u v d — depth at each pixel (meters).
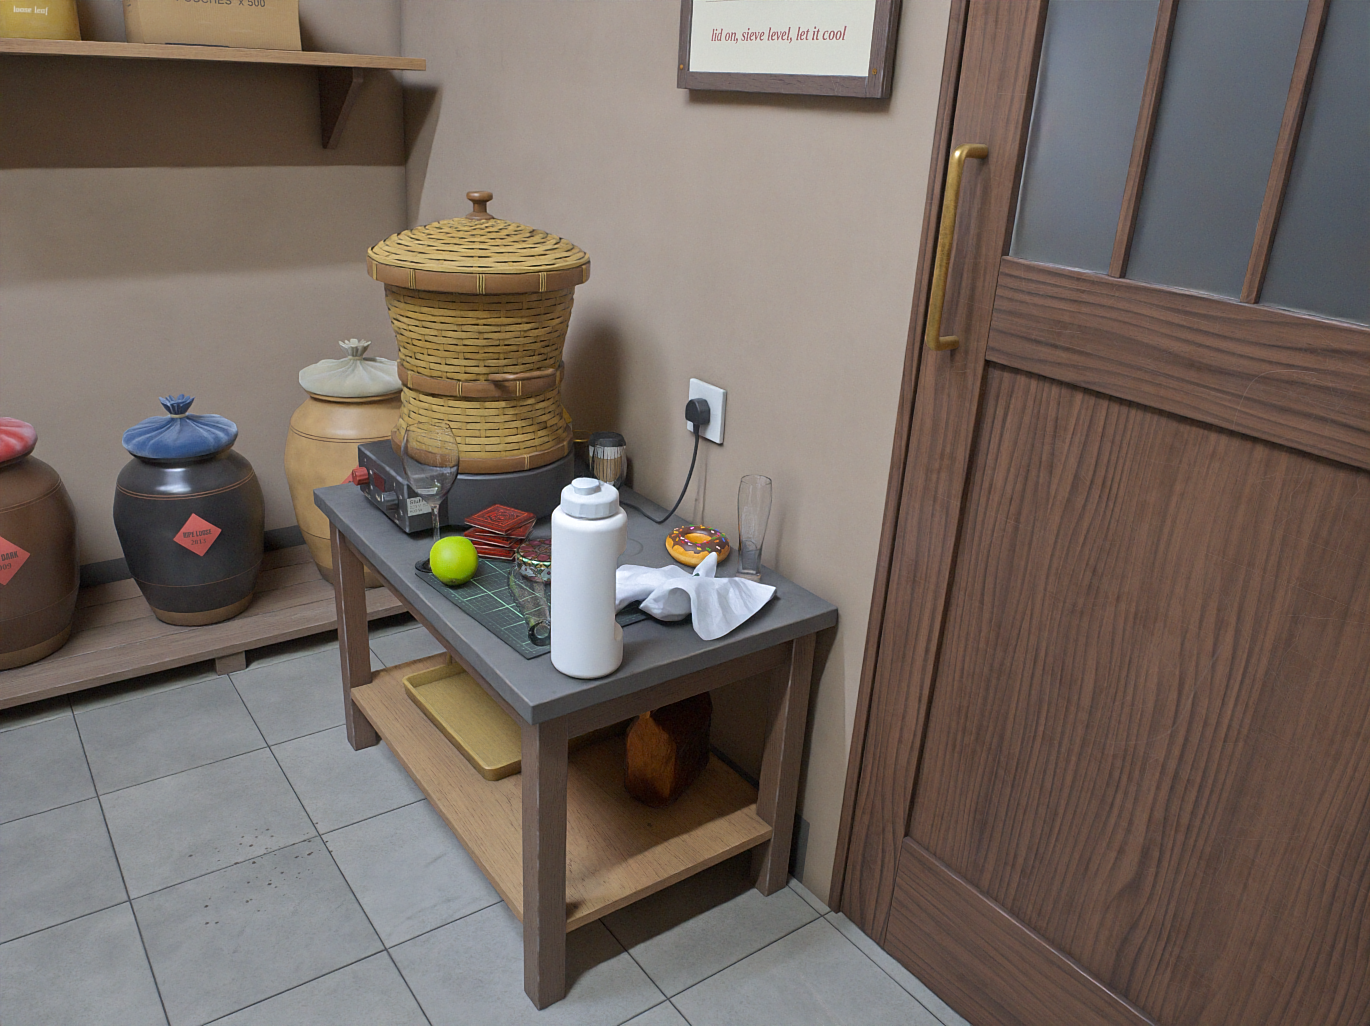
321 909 1.571
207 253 2.273
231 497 2.128
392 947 1.513
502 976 1.473
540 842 1.308
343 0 2.259
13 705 1.928
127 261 2.183
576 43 1.774
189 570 2.116
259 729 2.003
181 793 1.804
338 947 1.503
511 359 1.566
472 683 1.929
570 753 1.752
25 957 1.442
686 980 1.485
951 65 1.162
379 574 1.666
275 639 2.206
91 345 2.196
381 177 2.444
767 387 1.530
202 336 2.326
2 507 1.874
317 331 2.479
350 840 1.721
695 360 1.662
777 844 1.617
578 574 1.197
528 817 1.314
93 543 2.335
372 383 2.252
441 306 1.506
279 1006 1.398
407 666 1.983
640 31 1.621
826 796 1.591
